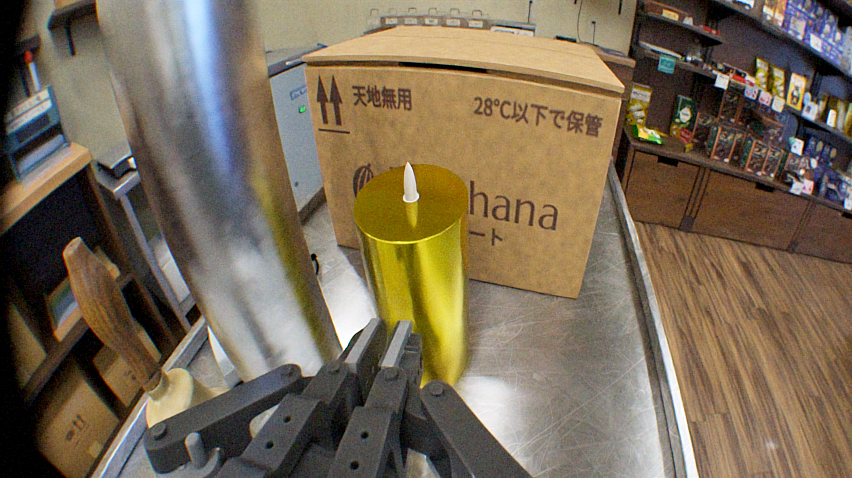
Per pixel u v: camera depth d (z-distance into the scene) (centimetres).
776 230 177.9
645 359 24.8
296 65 136.3
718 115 177.7
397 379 9.2
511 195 25.6
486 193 25.8
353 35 202.8
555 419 20.5
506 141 23.5
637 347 25.8
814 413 86.7
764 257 176.2
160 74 5.8
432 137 24.2
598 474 17.5
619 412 21.0
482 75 21.4
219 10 7.2
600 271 33.2
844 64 129.4
